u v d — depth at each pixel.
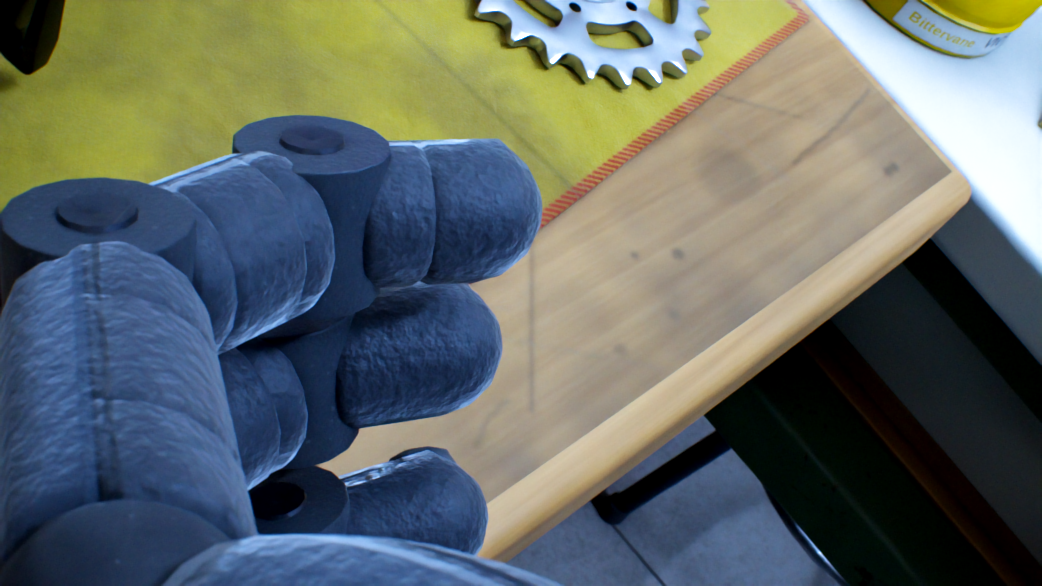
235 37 0.293
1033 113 0.457
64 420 0.097
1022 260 0.417
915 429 0.558
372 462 0.254
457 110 0.310
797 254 0.334
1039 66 0.476
